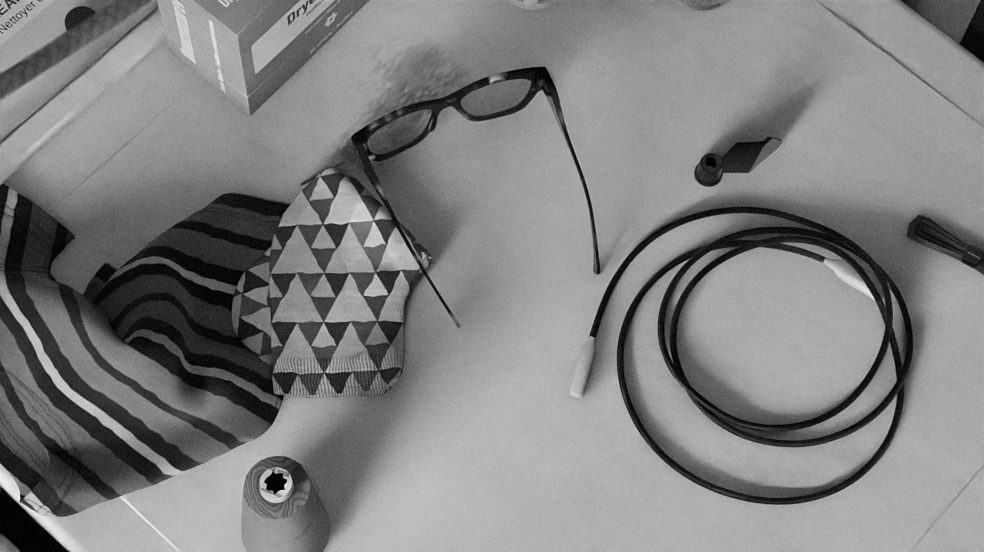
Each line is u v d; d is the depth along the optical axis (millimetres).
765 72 1392
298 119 1365
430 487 1264
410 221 1337
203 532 1248
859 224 1348
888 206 1354
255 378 1272
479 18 1401
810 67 1395
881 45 1405
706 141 1369
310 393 1282
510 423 1283
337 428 1278
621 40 1398
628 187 1353
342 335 1298
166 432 1258
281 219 1326
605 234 1338
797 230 1339
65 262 1317
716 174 1343
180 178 1344
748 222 1345
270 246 1321
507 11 1404
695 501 1266
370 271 1317
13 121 1372
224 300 1301
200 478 1261
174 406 1246
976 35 1665
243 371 1271
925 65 1399
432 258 1327
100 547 1243
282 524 1162
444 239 1333
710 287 1326
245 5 1272
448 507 1259
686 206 1349
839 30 1407
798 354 1309
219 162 1350
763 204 1351
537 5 1394
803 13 1412
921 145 1373
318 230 1322
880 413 1290
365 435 1276
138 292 1268
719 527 1260
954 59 1402
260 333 1291
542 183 1352
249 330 1293
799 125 1376
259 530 1177
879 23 1412
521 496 1264
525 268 1326
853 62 1397
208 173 1346
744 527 1261
